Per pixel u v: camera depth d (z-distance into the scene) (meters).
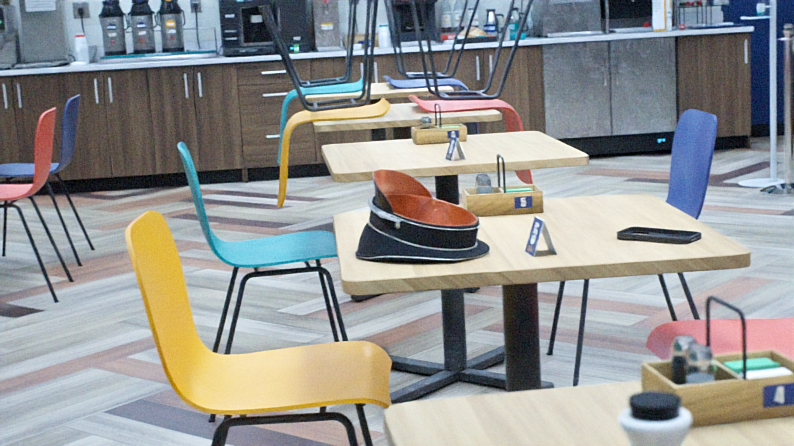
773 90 7.783
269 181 9.145
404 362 4.382
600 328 4.806
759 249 6.018
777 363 1.551
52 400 4.300
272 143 9.104
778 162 8.695
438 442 1.479
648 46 9.231
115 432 3.940
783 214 6.843
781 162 8.688
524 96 9.212
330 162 4.002
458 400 1.625
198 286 5.895
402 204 2.614
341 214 3.046
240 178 9.204
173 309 2.808
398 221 2.466
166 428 3.950
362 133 9.150
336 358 2.887
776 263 5.712
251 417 2.612
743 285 5.345
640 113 9.306
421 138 4.327
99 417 4.093
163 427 3.961
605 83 9.207
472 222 2.550
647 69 9.257
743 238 6.285
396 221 2.458
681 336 1.544
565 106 9.247
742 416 1.490
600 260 2.390
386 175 2.593
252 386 2.769
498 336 4.774
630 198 3.044
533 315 2.730
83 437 3.912
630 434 1.061
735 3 9.891
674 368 1.543
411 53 9.088
